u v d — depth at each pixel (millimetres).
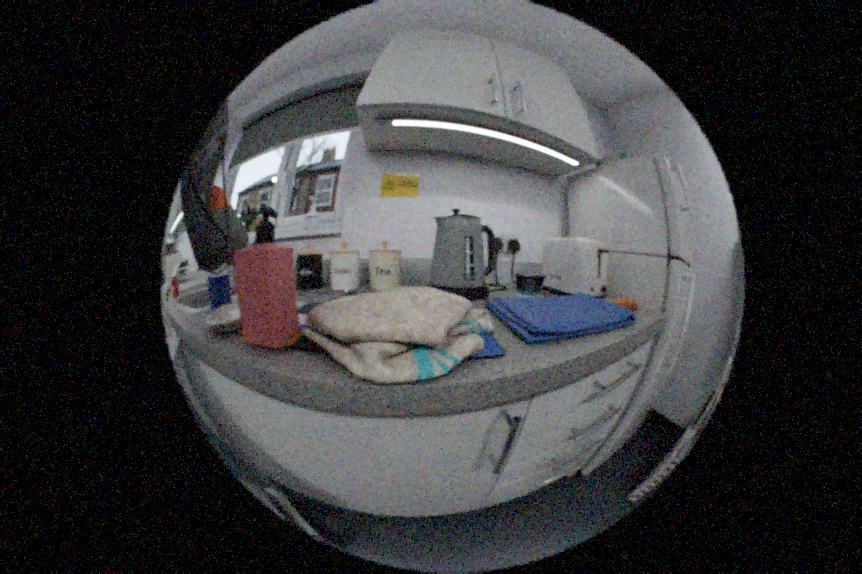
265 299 163
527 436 280
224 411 120
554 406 279
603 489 277
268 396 167
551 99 458
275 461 169
